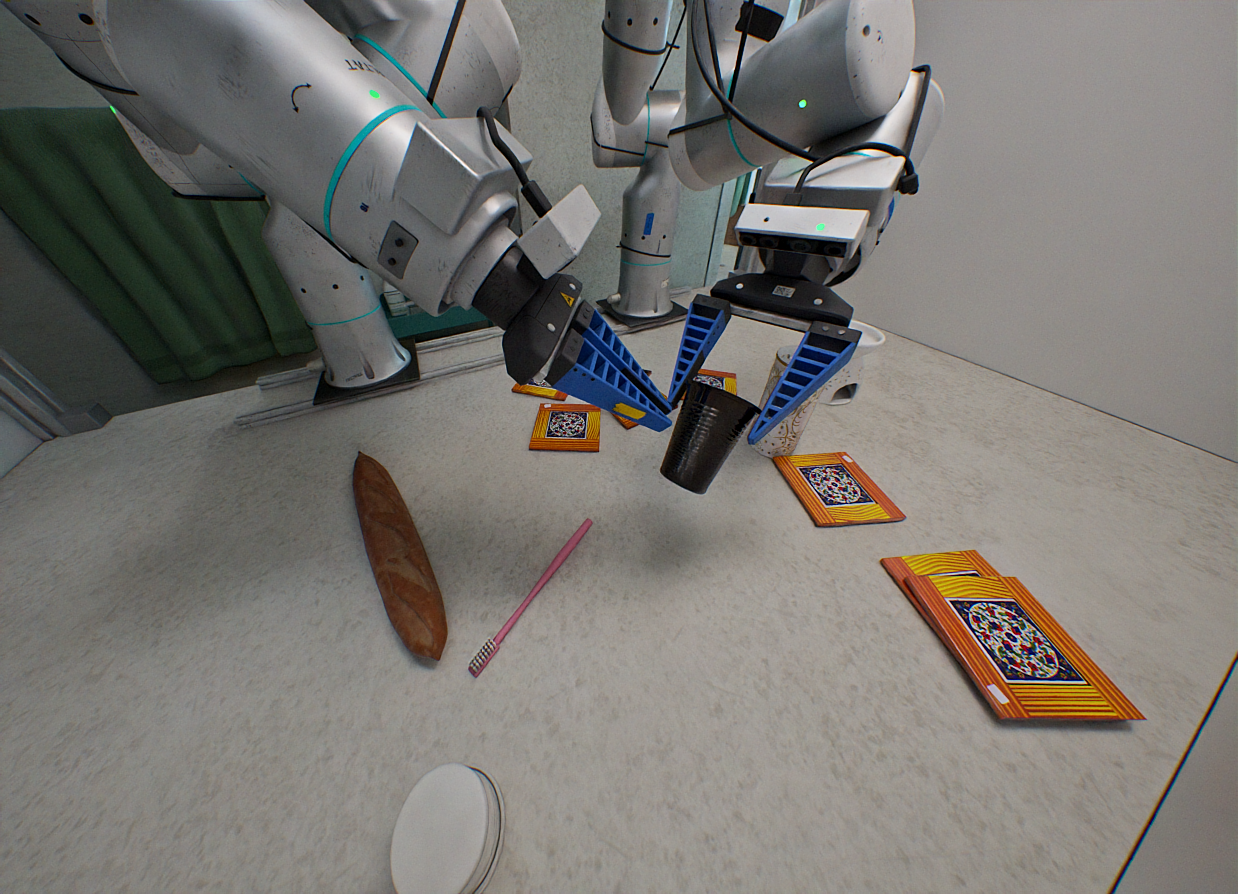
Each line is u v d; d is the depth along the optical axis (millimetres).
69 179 876
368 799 248
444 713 286
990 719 270
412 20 236
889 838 226
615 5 502
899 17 264
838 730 269
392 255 197
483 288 223
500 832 229
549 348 211
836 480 453
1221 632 308
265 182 187
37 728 283
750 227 288
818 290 294
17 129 803
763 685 294
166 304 1078
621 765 259
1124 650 301
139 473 517
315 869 224
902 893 209
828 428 546
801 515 424
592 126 671
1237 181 414
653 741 269
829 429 545
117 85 343
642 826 235
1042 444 503
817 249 270
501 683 301
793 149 288
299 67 163
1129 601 333
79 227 914
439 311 249
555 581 370
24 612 359
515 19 935
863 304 834
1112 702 262
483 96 277
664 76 1176
